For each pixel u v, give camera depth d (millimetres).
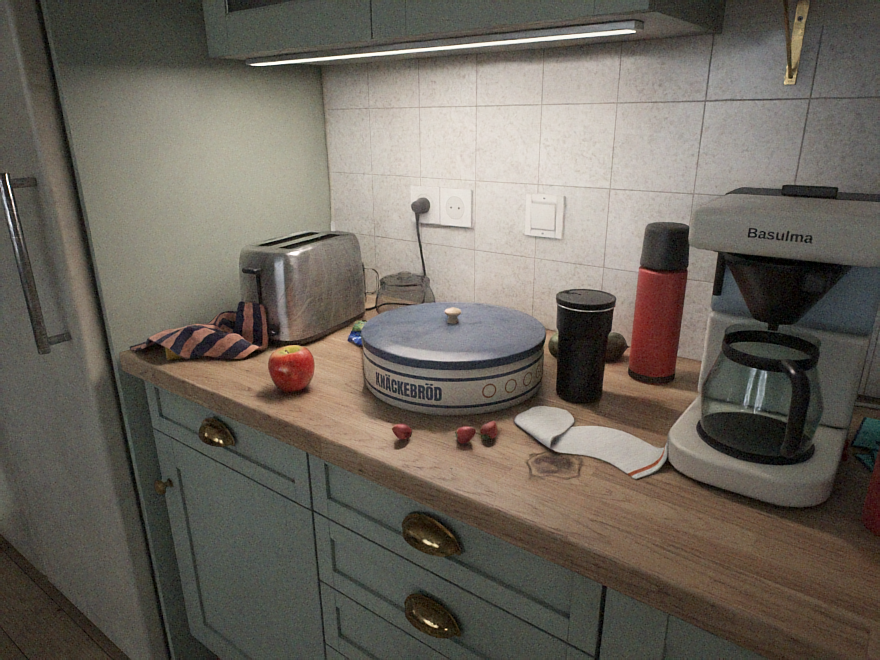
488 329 1031
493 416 952
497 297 1384
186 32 1241
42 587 1891
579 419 939
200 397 1084
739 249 686
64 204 1146
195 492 1305
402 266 1531
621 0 762
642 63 1067
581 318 935
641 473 792
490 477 793
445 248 1435
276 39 1136
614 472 800
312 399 1018
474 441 881
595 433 893
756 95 978
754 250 677
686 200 1085
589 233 1210
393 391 977
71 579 1701
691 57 1019
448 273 1449
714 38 992
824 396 812
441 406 949
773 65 954
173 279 1323
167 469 1339
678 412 956
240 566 1273
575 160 1187
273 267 1197
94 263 1196
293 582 1143
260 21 1148
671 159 1081
